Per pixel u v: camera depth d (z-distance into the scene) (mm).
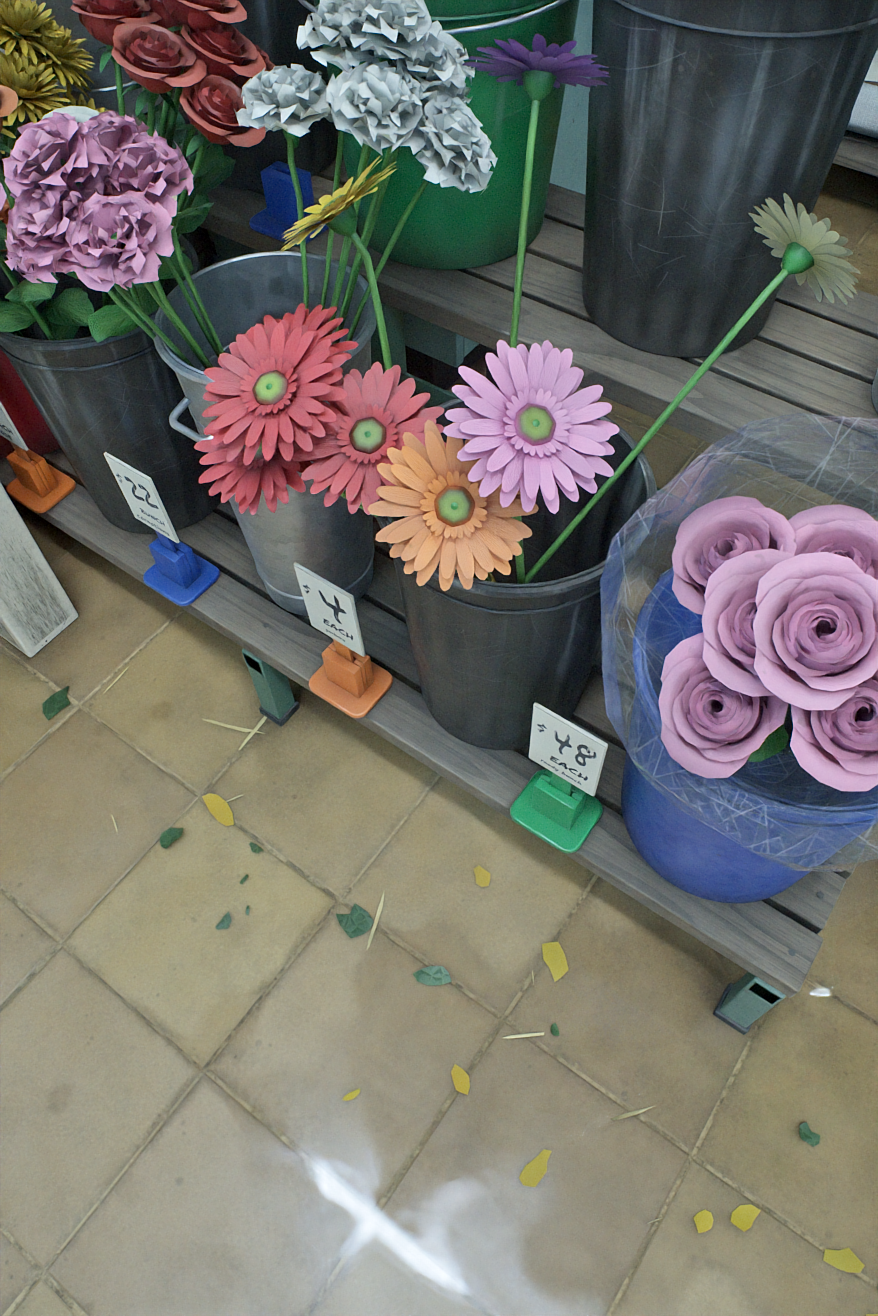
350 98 524
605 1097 789
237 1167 762
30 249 529
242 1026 829
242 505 534
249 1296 708
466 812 949
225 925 882
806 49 501
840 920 874
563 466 437
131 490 835
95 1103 793
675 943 865
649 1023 824
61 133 523
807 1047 808
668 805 641
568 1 630
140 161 542
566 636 659
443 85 541
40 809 959
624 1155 762
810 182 592
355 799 960
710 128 544
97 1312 703
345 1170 760
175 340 704
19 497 1011
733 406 668
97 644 1083
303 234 535
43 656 1074
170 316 642
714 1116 778
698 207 590
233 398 499
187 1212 743
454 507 464
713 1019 824
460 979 850
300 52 770
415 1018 831
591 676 865
